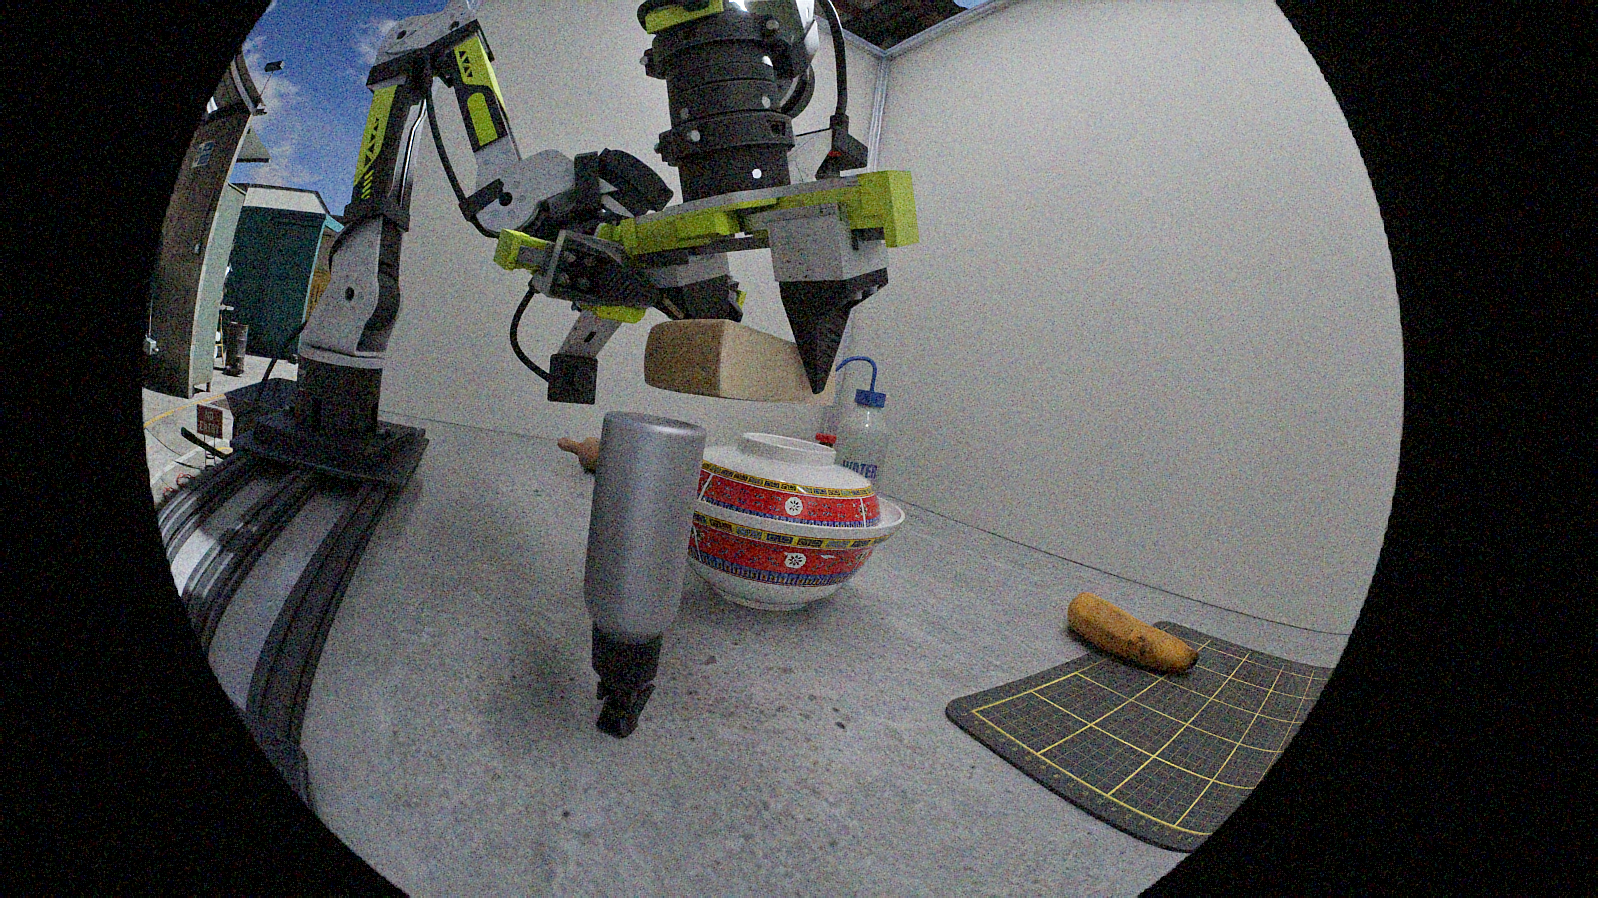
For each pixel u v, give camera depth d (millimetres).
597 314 350
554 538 394
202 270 2161
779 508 311
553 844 104
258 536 177
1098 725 200
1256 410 386
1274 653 231
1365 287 231
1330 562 247
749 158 242
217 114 1780
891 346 946
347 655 152
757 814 145
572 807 126
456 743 136
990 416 733
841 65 304
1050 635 339
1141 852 86
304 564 202
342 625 171
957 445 779
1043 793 152
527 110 743
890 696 247
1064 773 162
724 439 968
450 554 303
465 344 744
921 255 909
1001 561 549
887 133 1037
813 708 228
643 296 282
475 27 350
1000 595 431
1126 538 511
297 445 303
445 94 668
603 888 90
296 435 302
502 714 166
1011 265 732
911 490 847
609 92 805
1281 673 187
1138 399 530
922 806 153
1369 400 229
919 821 143
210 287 2420
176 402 1886
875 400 746
